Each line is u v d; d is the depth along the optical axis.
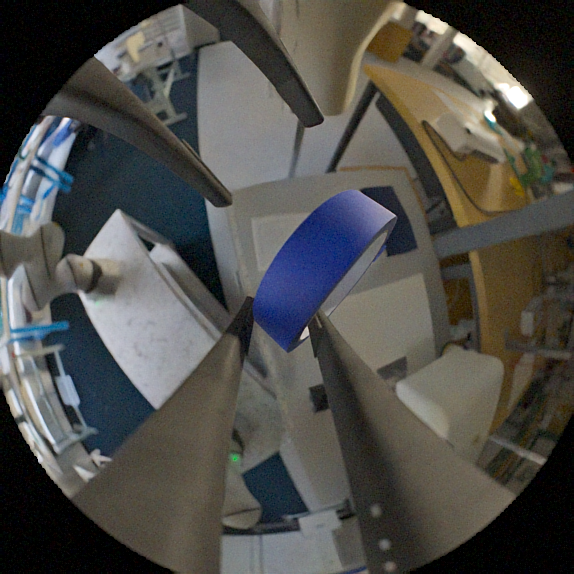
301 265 0.072
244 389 0.599
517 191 0.440
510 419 1.156
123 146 1.115
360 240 0.069
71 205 1.028
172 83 1.187
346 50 0.181
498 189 0.408
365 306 0.366
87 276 0.406
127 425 1.021
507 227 0.252
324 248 0.070
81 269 0.377
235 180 1.212
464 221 0.378
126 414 1.030
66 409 0.894
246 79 1.271
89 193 1.064
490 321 0.363
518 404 1.126
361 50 0.184
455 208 0.393
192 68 1.219
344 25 0.113
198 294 1.013
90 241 1.063
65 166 0.995
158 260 0.995
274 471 1.135
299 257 0.073
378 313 0.368
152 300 0.580
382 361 0.365
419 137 0.399
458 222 0.399
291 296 0.075
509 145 0.494
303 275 0.072
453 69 2.198
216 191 0.063
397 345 0.370
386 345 0.368
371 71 0.385
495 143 0.333
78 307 1.024
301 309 0.074
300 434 0.436
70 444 0.547
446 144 0.372
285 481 1.136
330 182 0.476
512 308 0.383
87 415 0.952
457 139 0.337
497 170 0.423
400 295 0.376
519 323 0.389
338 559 0.463
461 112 0.430
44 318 0.750
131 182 1.124
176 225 1.158
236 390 0.056
